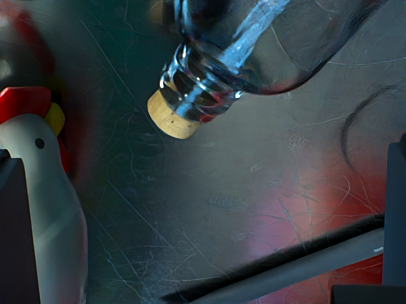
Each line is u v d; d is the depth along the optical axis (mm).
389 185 121
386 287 51
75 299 238
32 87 229
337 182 278
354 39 232
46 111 238
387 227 124
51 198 224
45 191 224
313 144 264
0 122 223
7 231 109
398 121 257
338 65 239
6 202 109
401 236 115
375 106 252
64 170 257
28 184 221
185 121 217
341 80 244
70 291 232
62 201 227
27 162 222
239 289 316
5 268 107
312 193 282
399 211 116
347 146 265
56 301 227
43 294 220
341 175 276
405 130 260
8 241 110
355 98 249
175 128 218
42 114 237
